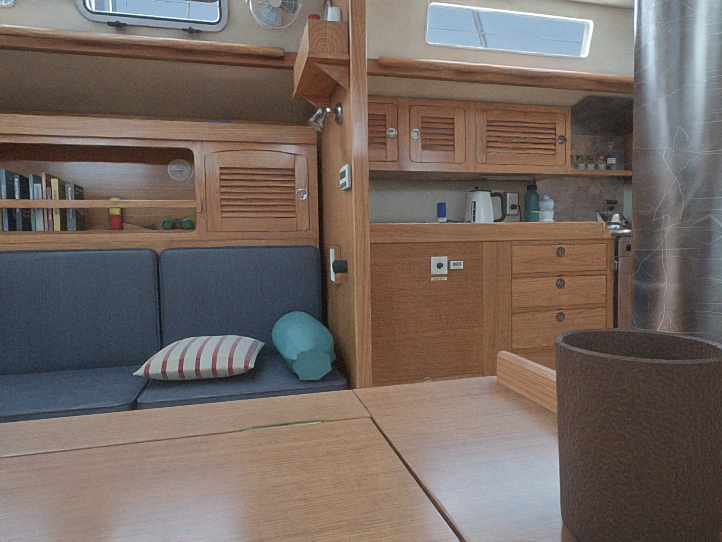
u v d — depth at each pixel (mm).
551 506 232
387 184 2516
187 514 230
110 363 1769
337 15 1441
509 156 2331
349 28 1423
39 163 1933
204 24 1759
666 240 302
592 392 188
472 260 1982
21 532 218
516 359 410
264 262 1892
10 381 1554
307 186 1998
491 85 2136
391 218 2532
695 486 176
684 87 290
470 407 371
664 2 297
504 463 277
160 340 1829
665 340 222
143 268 1785
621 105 2407
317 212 2013
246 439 318
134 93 2007
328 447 303
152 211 2047
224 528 219
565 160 2412
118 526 222
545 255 2066
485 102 2285
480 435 317
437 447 300
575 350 194
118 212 1972
